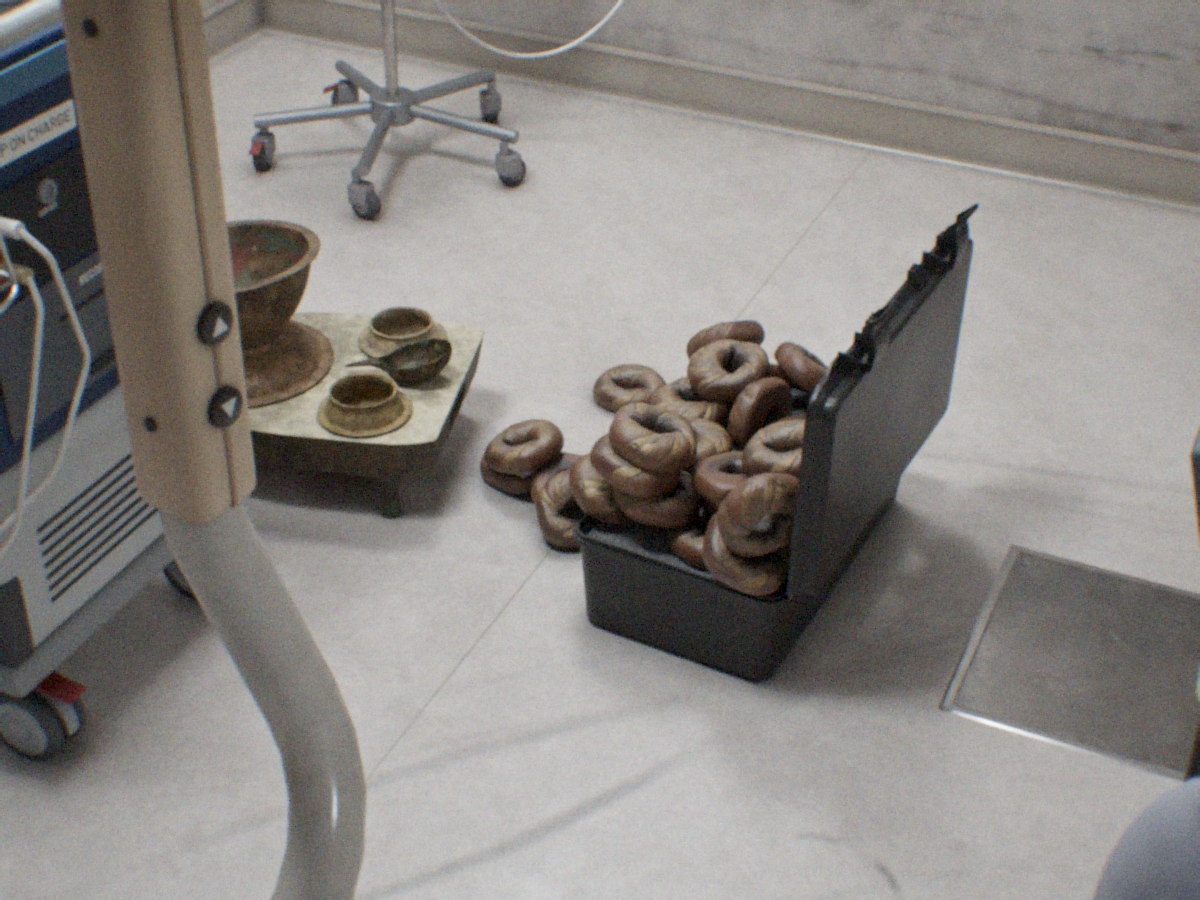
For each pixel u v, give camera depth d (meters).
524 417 2.729
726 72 3.618
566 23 3.723
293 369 2.533
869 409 2.080
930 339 2.247
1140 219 3.316
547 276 3.104
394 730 2.150
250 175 3.426
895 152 3.543
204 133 0.598
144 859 1.974
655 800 2.059
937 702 2.204
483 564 2.423
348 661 2.254
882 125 3.535
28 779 2.074
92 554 2.044
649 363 2.866
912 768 2.107
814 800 2.062
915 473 2.617
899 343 2.116
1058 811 2.052
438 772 2.092
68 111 1.825
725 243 3.215
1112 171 3.384
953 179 3.449
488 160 3.495
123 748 2.119
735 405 2.360
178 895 1.932
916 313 2.147
